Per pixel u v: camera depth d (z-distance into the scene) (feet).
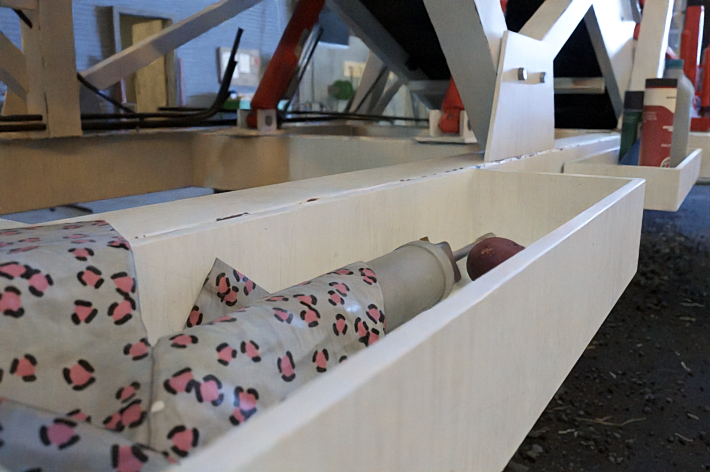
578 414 4.790
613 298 1.839
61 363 0.930
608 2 7.879
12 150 5.148
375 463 0.613
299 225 1.551
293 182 2.058
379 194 1.877
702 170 7.007
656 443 4.368
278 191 1.838
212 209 1.515
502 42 2.866
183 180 6.818
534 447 4.277
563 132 7.825
